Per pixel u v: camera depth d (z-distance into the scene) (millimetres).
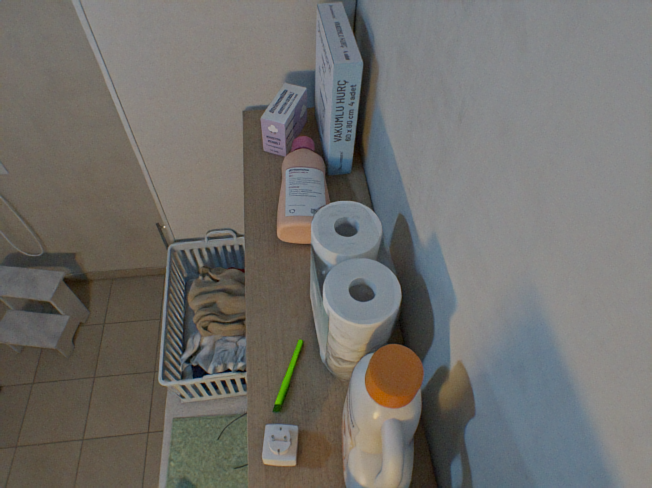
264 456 694
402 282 844
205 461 1467
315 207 948
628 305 290
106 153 2089
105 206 2373
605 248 307
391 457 527
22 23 1583
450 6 533
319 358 830
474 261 519
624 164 285
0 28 1589
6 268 2415
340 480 714
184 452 1482
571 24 324
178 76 1163
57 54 1687
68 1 1542
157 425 2386
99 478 2234
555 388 378
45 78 1758
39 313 2506
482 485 544
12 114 1870
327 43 908
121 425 2382
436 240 641
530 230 398
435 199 633
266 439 708
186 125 1289
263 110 1243
